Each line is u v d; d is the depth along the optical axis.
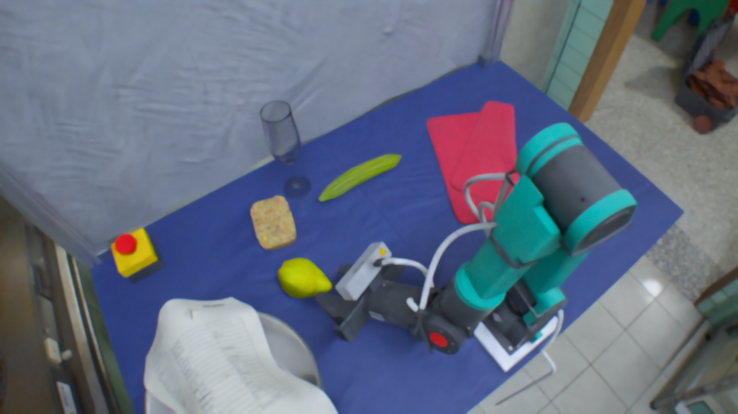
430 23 0.889
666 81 2.214
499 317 0.633
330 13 0.722
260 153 0.884
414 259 0.762
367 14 0.775
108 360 0.875
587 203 0.302
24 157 0.567
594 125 2.003
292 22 0.695
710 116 1.942
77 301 0.831
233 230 0.802
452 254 0.766
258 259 0.766
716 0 2.014
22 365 0.636
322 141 0.929
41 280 0.788
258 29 0.675
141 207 0.776
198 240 0.790
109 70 0.567
